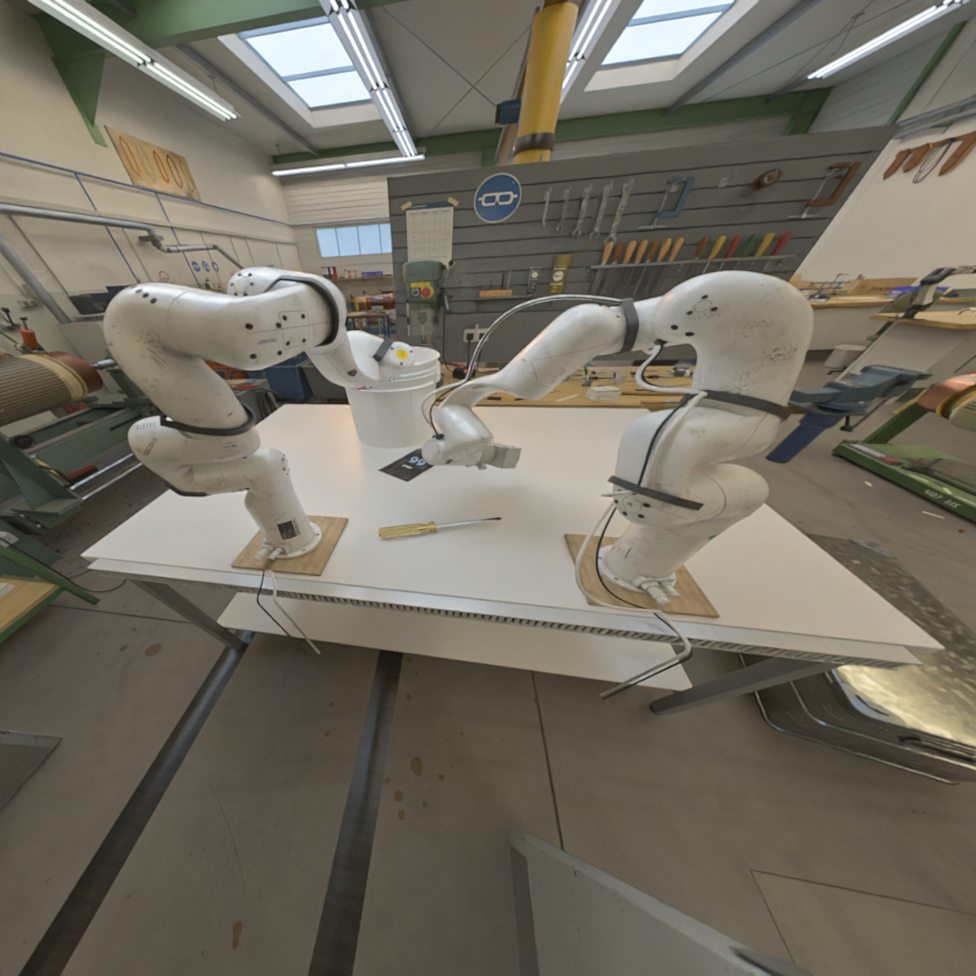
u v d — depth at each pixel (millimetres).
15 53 3003
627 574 572
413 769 951
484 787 910
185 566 690
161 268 4598
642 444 394
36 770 993
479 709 1072
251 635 1333
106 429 2028
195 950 711
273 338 327
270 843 840
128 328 327
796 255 1398
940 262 4017
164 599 920
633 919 322
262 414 2664
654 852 796
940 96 4116
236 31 3046
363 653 1249
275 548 678
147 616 1437
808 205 1286
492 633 1093
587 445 1054
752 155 1242
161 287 319
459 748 987
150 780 955
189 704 1128
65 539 1912
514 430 1177
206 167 5258
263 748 1011
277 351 341
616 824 838
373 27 3405
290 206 7640
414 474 950
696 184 1318
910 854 774
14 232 3079
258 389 2433
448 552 686
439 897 755
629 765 935
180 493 522
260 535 747
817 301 3715
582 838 821
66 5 2490
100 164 3753
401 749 992
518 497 837
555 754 964
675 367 1768
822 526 1697
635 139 6152
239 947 711
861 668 858
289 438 1216
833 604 543
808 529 1684
